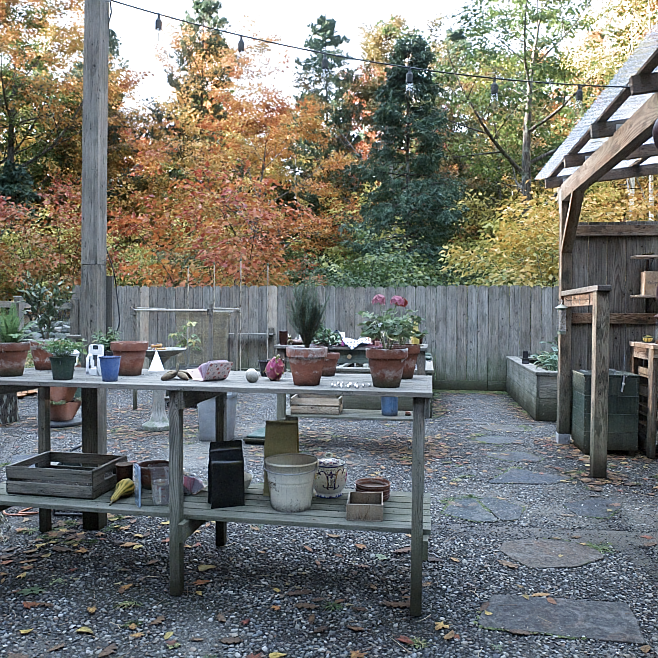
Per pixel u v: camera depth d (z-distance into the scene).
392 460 4.557
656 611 2.205
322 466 2.565
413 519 2.165
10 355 2.509
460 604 2.268
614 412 4.679
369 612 2.208
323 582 2.450
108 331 3.073
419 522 2.162
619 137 3.530
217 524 2.824
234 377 2.583
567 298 4.976
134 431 5.562
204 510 2.400
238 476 2.449
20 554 2.691
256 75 43.129
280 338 4.916
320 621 2.138
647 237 5.079
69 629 2.060
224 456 2.448
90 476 2.505
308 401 5.013
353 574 2.527
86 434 3.006
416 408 2.157
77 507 2.427
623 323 5.087
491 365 8.730
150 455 4.648
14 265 22.673
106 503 2.471
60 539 2.880
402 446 5.030
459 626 2.106
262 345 9.270
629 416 4.661
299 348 2.266
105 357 2.364
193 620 2.137
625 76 3.011
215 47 43.607
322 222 25.172
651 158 4.921
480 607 2.231
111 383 2.323
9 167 36.735
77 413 6.539
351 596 2.337
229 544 2.838
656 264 5.071
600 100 3.333
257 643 1.994
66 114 40.098
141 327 9.581
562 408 5.128
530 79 26.761
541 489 3.783
